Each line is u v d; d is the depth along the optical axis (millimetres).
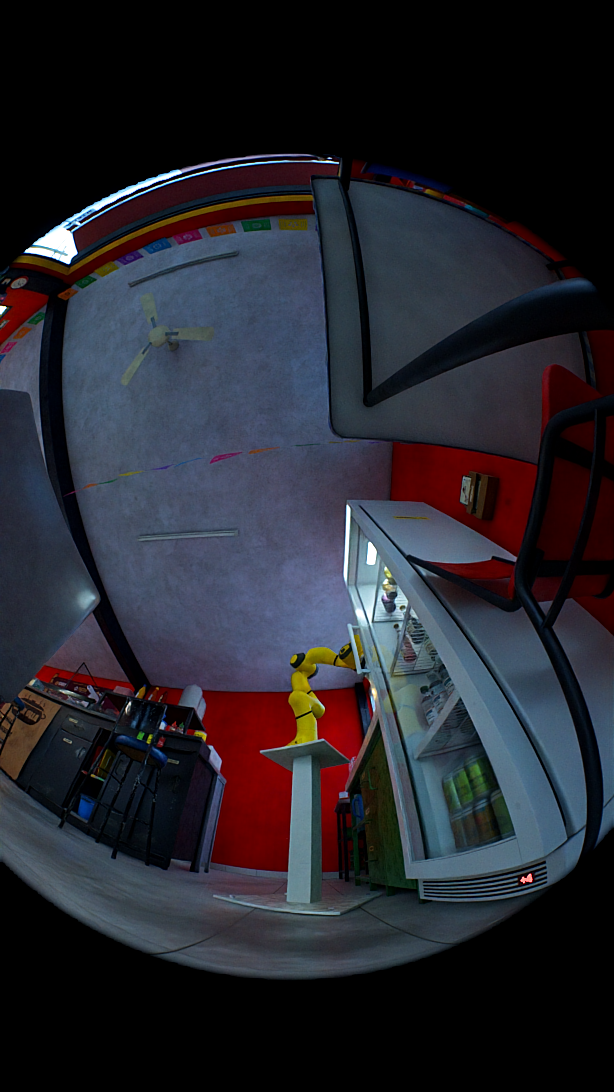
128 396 1984
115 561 2864
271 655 3419
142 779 1217
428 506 1458
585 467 174
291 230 1099
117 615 3277
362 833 1175
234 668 3588
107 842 722
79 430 2109
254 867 1473
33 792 792
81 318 1433
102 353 1717
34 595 410
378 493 2396
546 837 77
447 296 274
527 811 130
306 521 2562
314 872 526
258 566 2811
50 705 1572
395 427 424
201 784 1459
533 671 315
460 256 201
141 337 1688
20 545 384
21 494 388
